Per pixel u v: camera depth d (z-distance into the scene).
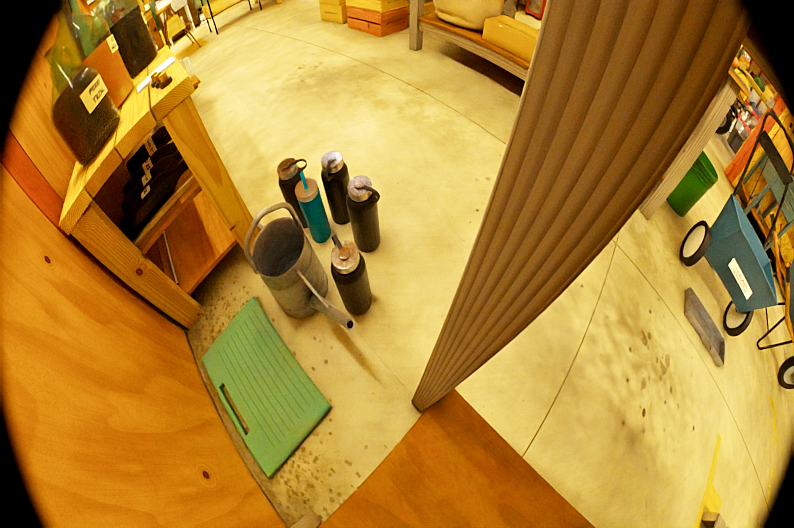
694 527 0.394
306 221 0.817
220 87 1.483
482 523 0.455
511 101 1.308
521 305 0.108
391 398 0.711
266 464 0.598
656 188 0.888
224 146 1.155
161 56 0.539
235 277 0.846
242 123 1.230
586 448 0.630
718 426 0.554
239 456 0.596
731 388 0.611
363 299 0.736
